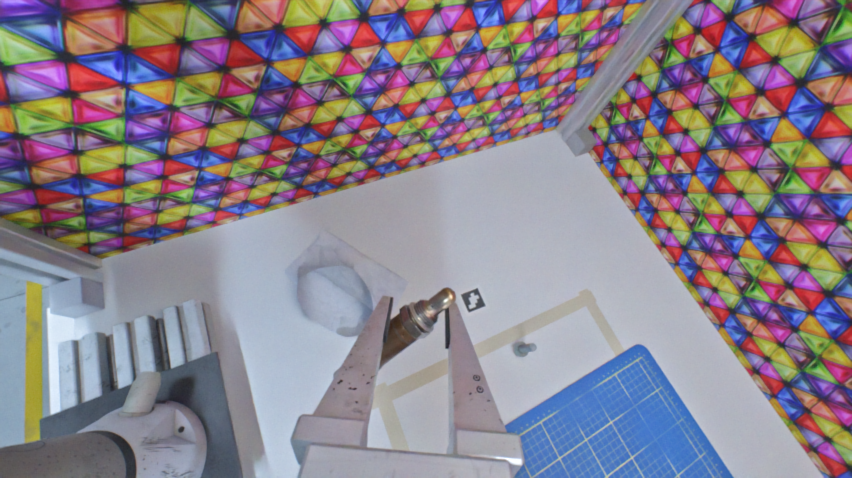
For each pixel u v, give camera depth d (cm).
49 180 32.3
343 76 35.7
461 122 52.4
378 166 53.8
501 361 47.9
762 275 46.3
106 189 36.0
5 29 21.7
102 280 44.4
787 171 40.3
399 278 49.1
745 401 50.6
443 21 34.7
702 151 48.1
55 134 28.7
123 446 27.6
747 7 38.7
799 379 46.4
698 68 45.1
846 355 40.9
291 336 45.3
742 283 49.0
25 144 28.5
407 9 31.9
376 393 43.8
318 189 52.5
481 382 15.6
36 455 21.5
